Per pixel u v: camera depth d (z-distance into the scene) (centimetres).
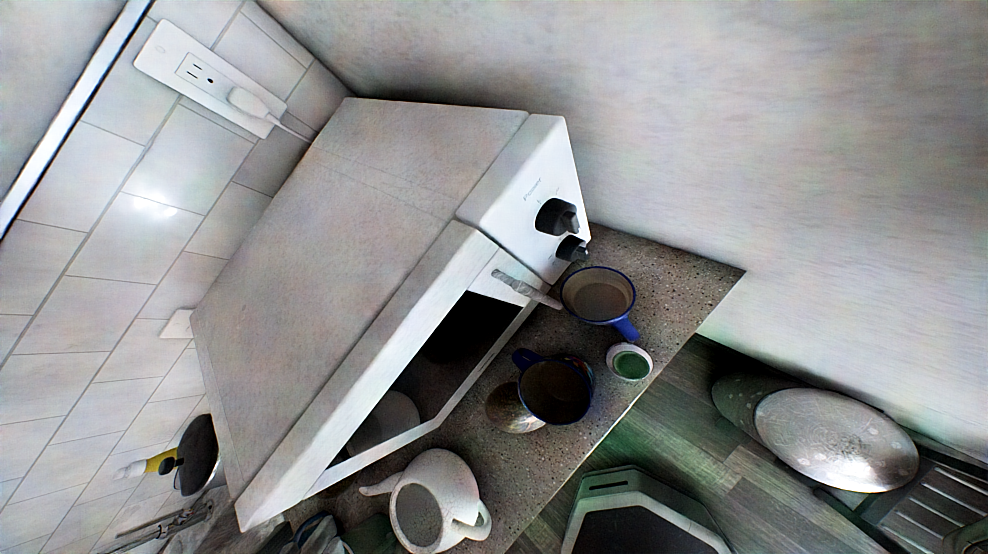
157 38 25.8
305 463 19.6
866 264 20.6
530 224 22.5
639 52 14.2
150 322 39.1
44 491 42.3
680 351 101.4
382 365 19.1
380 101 29.1
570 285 33.1
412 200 21.2
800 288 29.0
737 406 73.2
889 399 51.9
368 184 25.1
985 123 10.3
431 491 31.8
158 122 29.2
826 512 75.3
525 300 34.1
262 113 32.4
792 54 11.2
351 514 45.3
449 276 18.5
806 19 10.1
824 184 16.1
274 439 20.3
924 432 63.2
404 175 22.8
